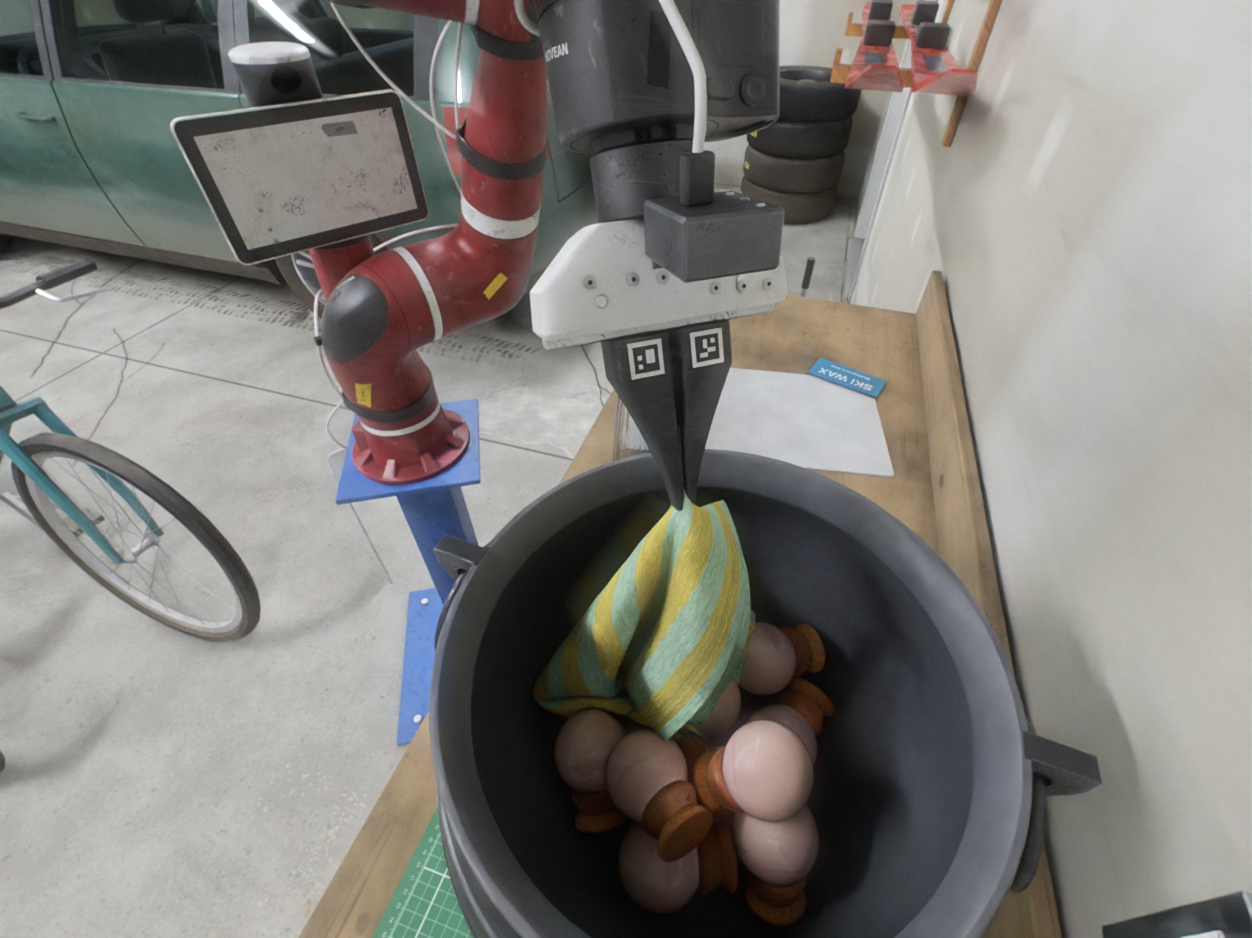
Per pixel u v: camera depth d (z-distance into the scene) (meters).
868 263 2.619
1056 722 0.472
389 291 0.743
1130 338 0.487
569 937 0.245
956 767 0.407
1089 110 0.664
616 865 0.456
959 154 1.276
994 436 0.732
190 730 1.419
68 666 1.536
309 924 0.472
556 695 0.480
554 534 0.428
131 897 1.177
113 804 1.299
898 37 1.917
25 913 1.156
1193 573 0.365
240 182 0.661
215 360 2.600
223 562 1.295
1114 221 0.555
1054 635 0.503
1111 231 0.556
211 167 0.637
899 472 0.871
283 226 0.712
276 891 1.187
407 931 0.467
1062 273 0.641
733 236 0.206
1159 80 0.530
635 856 0.407
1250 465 0.340
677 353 0.293
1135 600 0.412
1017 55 0.999
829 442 0.916
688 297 0.277
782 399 0.997
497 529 1.899
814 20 3.627
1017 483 0.638
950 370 0.898
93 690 1.489
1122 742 0.394
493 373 2.552
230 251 2.607
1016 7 1.073
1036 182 0.779
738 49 0.239
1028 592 0.563
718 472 0.458
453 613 0.347
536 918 0.246
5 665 1.536
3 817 1.278
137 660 1.551
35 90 2.349
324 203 0.728
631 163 0.246
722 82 0.236
